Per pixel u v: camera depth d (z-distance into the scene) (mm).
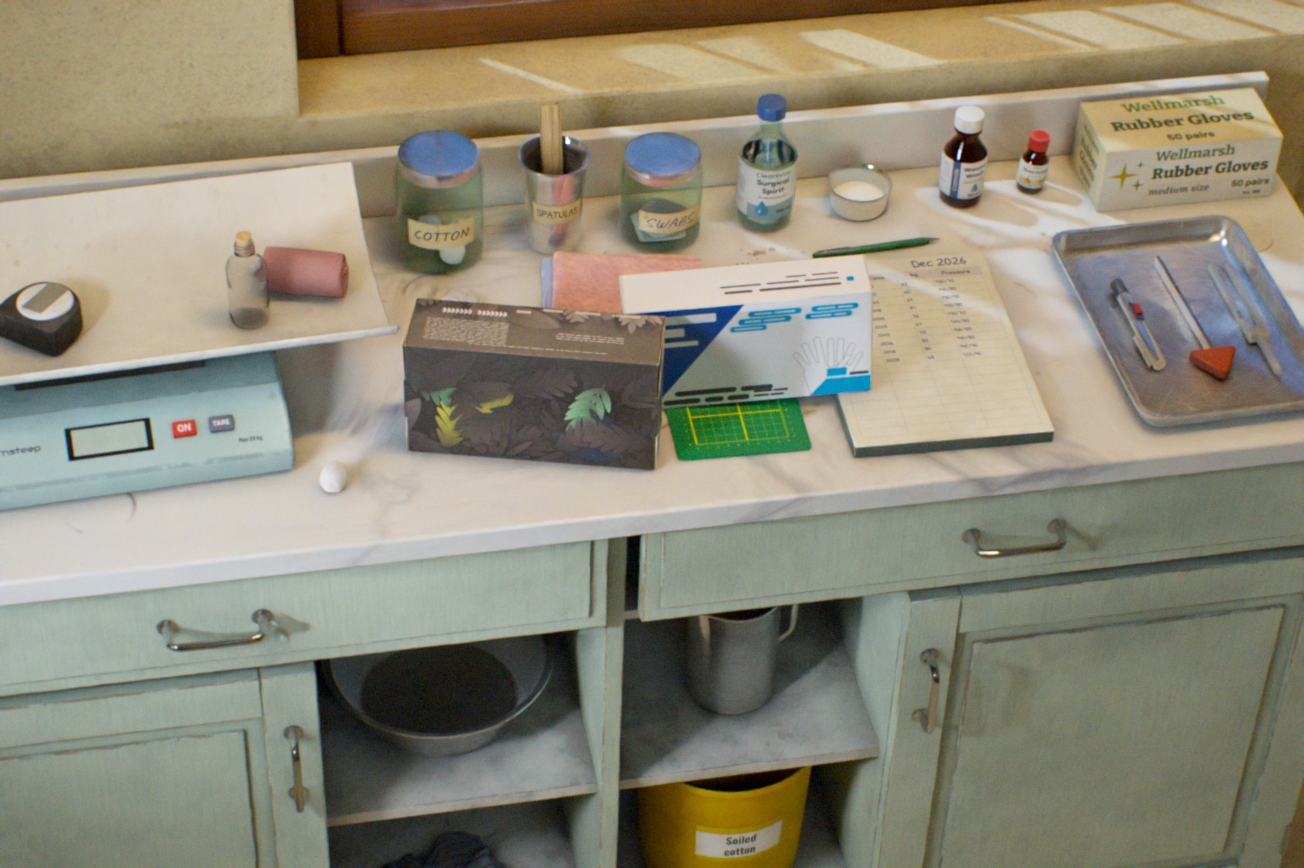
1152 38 3096
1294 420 2783
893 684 2958
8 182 2873
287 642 2705
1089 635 2939
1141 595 2909
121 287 2747
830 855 3292
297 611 2681
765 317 2692
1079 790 3107
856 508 2700
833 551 2771
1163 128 3018
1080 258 2969
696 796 3093
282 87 2898
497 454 2694
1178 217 3032
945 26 3100
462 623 2735
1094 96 3065
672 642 3157
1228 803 3176
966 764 3038
